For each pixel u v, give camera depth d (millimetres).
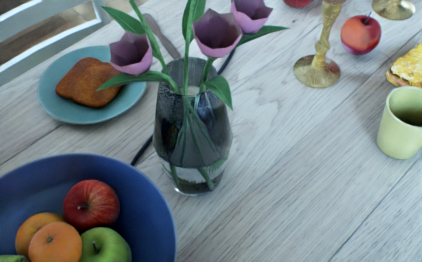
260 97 849
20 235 605
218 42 463
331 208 707
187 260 659
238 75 884
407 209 704
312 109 829
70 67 889
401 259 656
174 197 722
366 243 671
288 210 706
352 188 728
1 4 2251
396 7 983
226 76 883
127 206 675
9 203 663
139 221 661
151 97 852
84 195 621
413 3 1013
